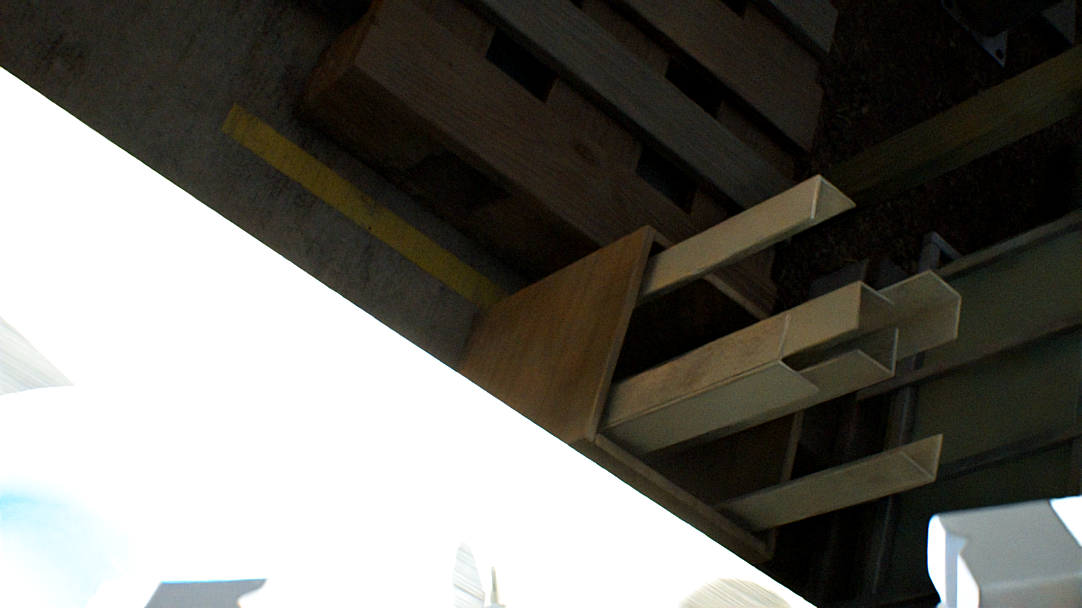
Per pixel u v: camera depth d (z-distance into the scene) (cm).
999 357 158.1
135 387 56.0
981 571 10.7
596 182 169.1
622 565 68.2
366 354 63.1
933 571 12.1
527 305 161.1
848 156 226.0
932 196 237.0
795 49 204.2
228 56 161.0
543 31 171.3
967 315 168.6
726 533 143.8
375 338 63.6
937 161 182.8
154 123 152.8
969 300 169.8
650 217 172.7
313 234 161.0
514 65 175.2
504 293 175.0
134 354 56.4
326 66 162.4
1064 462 144.0
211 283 59.5
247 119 160.1
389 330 64.2
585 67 173.7
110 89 150.6
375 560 60.3
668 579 69.6
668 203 175.3
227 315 59.5
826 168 221.6
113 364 55.7
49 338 54.4
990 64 261.9
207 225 60.1
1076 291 156.0
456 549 62.9
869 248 222.2
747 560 147.3
